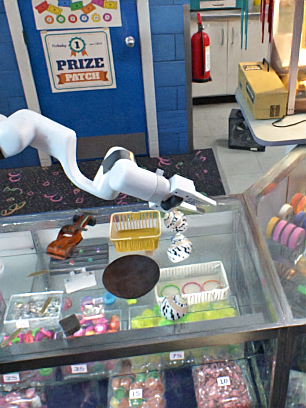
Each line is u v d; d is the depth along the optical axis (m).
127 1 3.269
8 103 3.527
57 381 2.115
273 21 2.518
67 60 3.423
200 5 4.270
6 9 3.165
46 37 3.316
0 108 3.538
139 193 1.224
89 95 3.588
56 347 1.356
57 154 1.250
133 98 3.653
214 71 4.504
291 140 2.228
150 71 3.538
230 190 3.552
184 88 3.668
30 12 3.215
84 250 1.839
